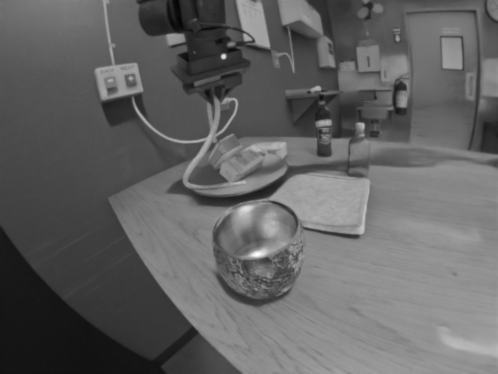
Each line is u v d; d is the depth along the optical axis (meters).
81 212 0.375
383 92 1.778
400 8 1.203
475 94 1.061
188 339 0.710
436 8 0.938
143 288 0.531
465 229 0.127
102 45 0.342
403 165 0.305
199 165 0.537
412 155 0.338
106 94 0.357
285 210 0.149
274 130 1.038
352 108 2.168
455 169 0.239
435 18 1.021
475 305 0.062
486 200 0.144
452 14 0.866
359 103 2.076
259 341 0.104
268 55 0.901
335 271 0.148
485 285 0.069
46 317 0.203
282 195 0.257
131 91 0.405
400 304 0.098
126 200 0.387
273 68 0.952
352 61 1.887
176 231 0.251
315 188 0.258
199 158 0.253
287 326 0.111
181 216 0.288
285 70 1.054
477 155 0.259
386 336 0.081
